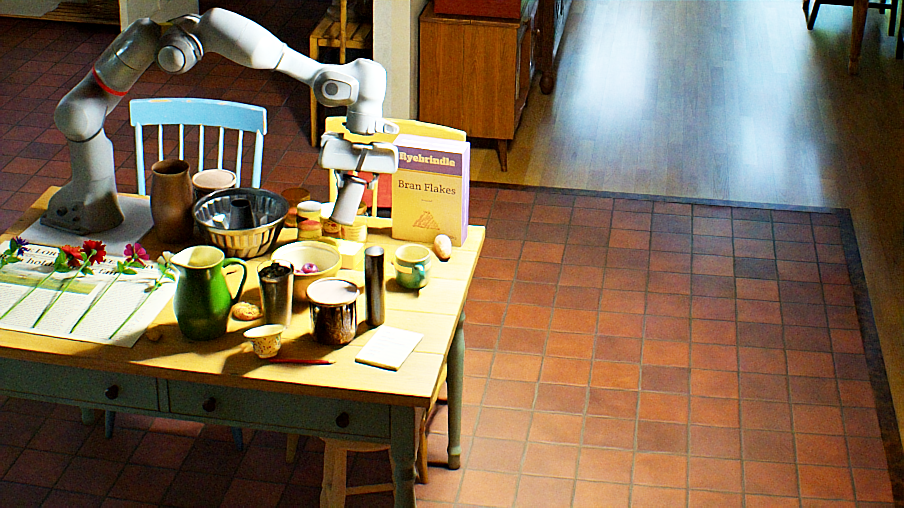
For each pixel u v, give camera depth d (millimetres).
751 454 3980
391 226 3675
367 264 3139
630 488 3810
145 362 2981
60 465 3760
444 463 3888
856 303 4850
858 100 6777
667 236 5314
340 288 3119
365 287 3163
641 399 4242
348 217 3441
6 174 5557
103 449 3848
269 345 3000
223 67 6863
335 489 3298
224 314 3073
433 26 5617
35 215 3622
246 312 3178
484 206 5503
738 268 5084
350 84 3397
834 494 3802
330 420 3006
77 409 4027
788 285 4970
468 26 5602
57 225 3534
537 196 5611
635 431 4077
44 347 3009
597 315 4725
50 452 3814
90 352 3004
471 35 5612
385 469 3847
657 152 6083
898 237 5362
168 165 3538
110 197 3547
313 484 3762
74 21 7202
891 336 4642
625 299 4837
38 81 6563
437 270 3456
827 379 4377
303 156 5886
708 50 7406
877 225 5459
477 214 5433
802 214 5537
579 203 5564
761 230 5389
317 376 2971
